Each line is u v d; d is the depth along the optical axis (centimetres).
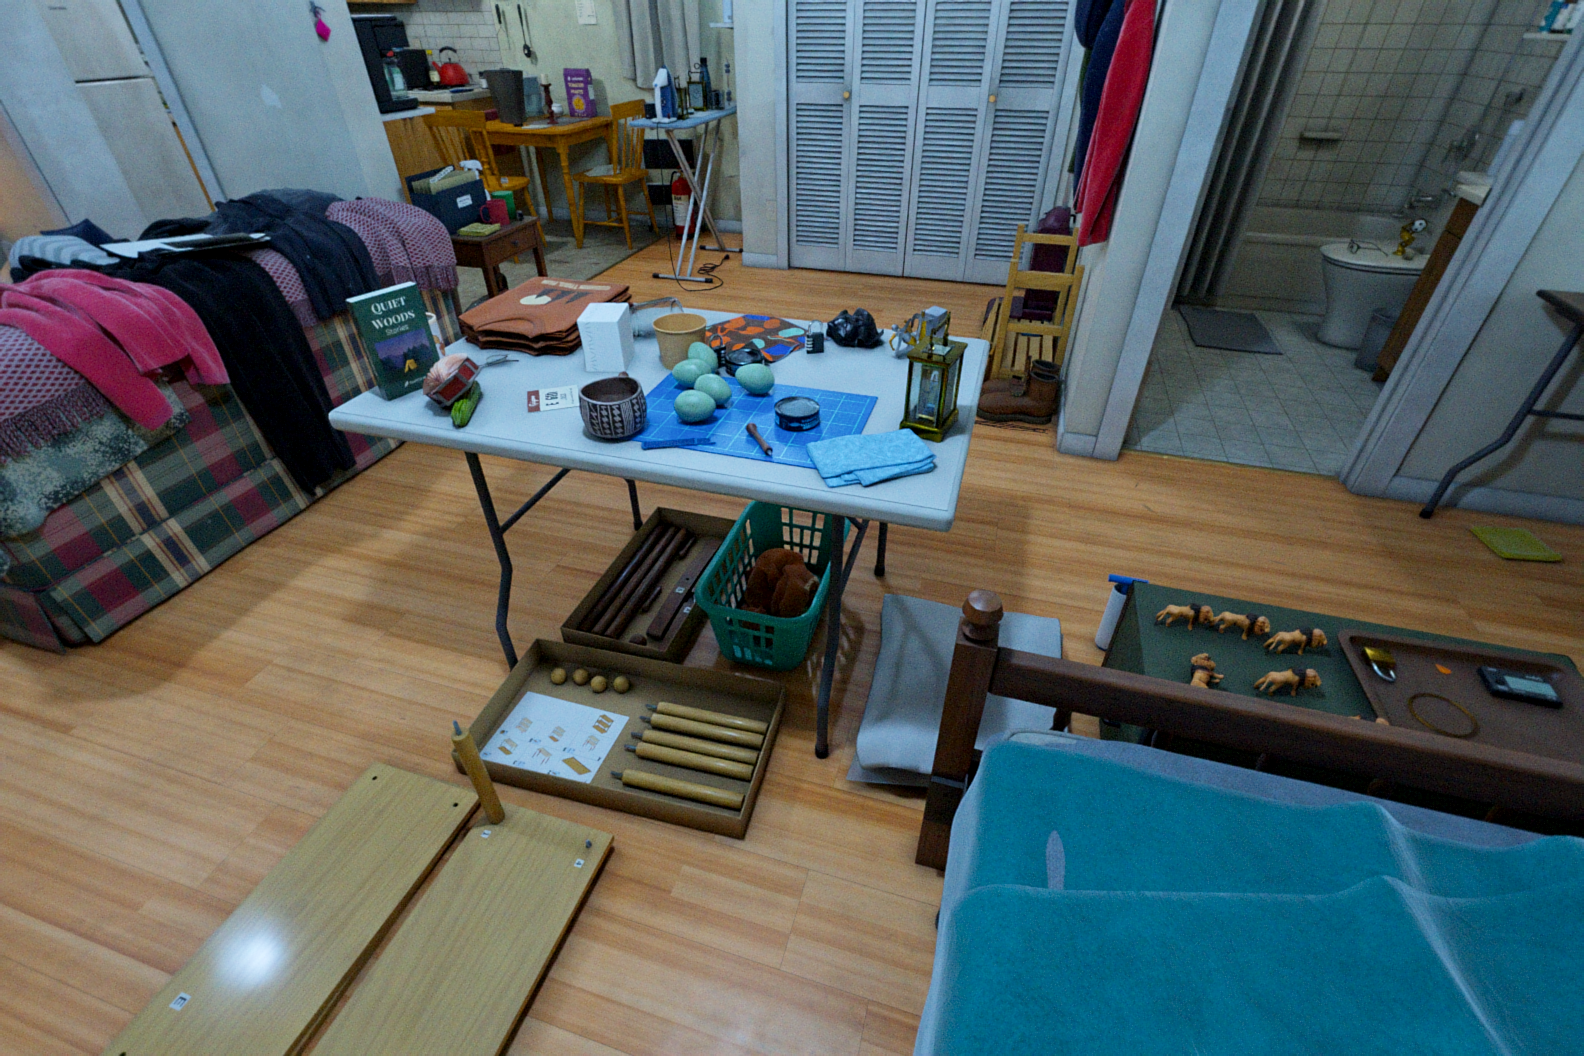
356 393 255.4
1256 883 85.9
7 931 131.2
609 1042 117.0
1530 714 127.4
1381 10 370.1
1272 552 221.4
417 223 266.8
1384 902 78.7
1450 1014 70.7
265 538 228.2
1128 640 152.5
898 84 417.5
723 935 130.4
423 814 146.6
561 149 463.2
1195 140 204.1
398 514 238.9
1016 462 265.4
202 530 210.1
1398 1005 73.7
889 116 396.8
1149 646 141.5
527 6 488.1
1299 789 96.7
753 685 171.6
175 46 268.3
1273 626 146.0
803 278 445.4
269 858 142.4
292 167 286.6
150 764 160.1
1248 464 263.9
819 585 193.4
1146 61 208.1
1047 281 282.2
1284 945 79.4
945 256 431.2
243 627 195.4
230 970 122.9
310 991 120.2
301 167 285.7
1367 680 131.0
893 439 125.4
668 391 144.7
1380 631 144.7
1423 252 346.4
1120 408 254.2
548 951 124.0
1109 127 220.4
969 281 434.6
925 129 395.6
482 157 483.0
